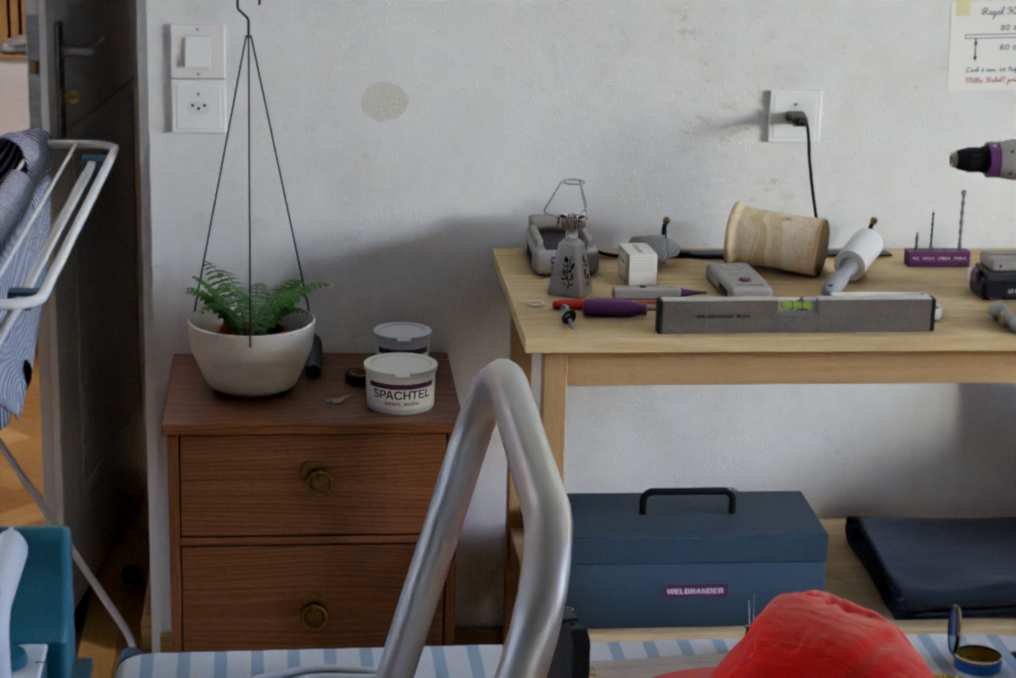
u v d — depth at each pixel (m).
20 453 4.974
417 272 3.706
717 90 3.666
